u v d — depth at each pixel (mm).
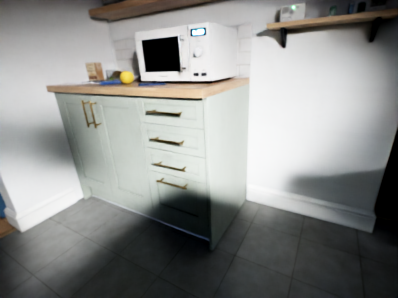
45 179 1569
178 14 1491
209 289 1052
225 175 1269
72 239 1396
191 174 1140
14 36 1306
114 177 1494
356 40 1088
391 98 1097
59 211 1671
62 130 1623
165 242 1340
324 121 1278
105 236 1408
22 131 1408
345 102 1197
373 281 1055
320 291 1021
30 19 1361
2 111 1308
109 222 1533
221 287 1059
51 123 1551
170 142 1076
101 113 1330
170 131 1111
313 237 1328
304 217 1497
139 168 1330
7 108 1326
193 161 1104
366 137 1204
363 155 1240
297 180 1477
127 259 1234
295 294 1013
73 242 1372
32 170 1489
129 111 1206
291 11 1102
